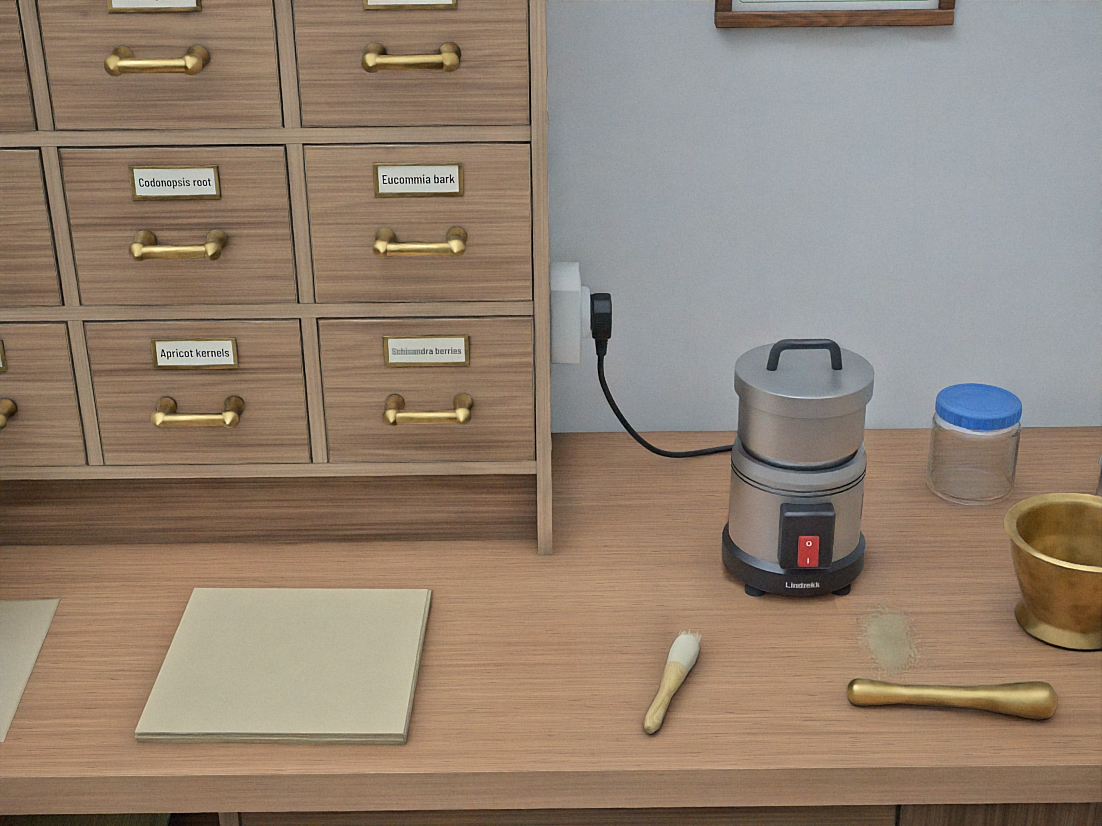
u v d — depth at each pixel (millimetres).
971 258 1758
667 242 1748
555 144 1699
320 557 1587
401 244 1409
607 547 1599
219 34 1362
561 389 1824
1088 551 1485
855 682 1352
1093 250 1754
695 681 1394
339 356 1493
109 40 1364
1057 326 1793
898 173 1715
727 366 1813
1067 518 1485
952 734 1323
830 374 1455
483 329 1481
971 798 1301
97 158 1409
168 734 1321
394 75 1378
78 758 1307
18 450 1533
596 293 1625
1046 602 1417
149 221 1434
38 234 1439
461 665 1419
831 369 1464
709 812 1345
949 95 1679
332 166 1413
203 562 1581
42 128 1399
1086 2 1637
